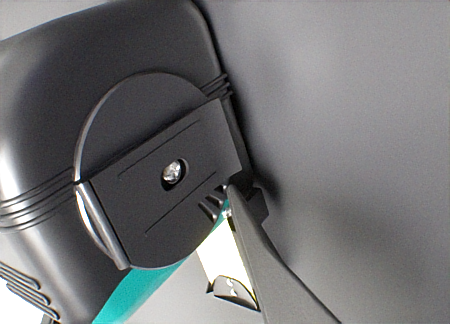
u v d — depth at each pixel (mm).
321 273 159
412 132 108
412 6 93
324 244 150
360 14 101
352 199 131
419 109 104
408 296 138
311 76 118
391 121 110
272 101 131
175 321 274
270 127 137
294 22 112
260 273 102
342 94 115
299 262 164
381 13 98
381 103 109
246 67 130
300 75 120
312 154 132
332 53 110
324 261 154
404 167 115
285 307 94
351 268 148
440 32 92
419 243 125
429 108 102
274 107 131
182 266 227
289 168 141
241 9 120
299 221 152
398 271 135
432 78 98
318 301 91
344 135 121
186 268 226
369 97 110
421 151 109
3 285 363
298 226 153
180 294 248
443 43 93
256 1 116
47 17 183
